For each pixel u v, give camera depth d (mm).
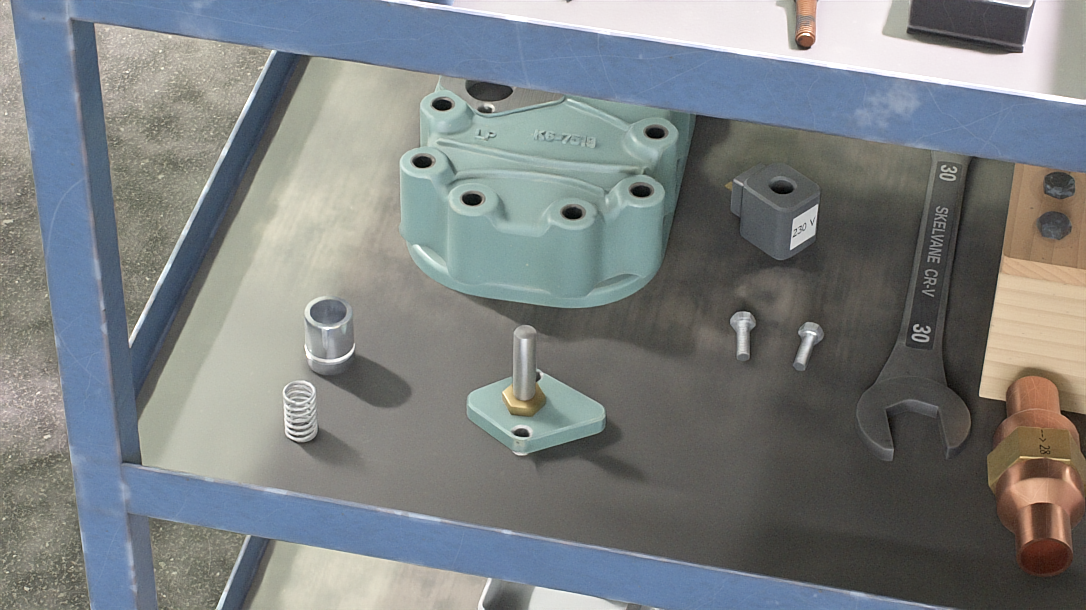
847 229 1700
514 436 1541
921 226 1690
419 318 1630
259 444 1548
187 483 1485
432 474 1534
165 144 2509
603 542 1498
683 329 1628
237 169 1720
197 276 1654
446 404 1576
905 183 1735
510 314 1635
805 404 1583
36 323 2325
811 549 1498
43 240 1390
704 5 1307
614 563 1453
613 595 1469
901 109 1224
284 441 1551
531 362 1534
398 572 1924
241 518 1494
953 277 1669
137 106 2550
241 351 1605
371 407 1573
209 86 2575
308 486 1525
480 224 1610
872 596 1428
